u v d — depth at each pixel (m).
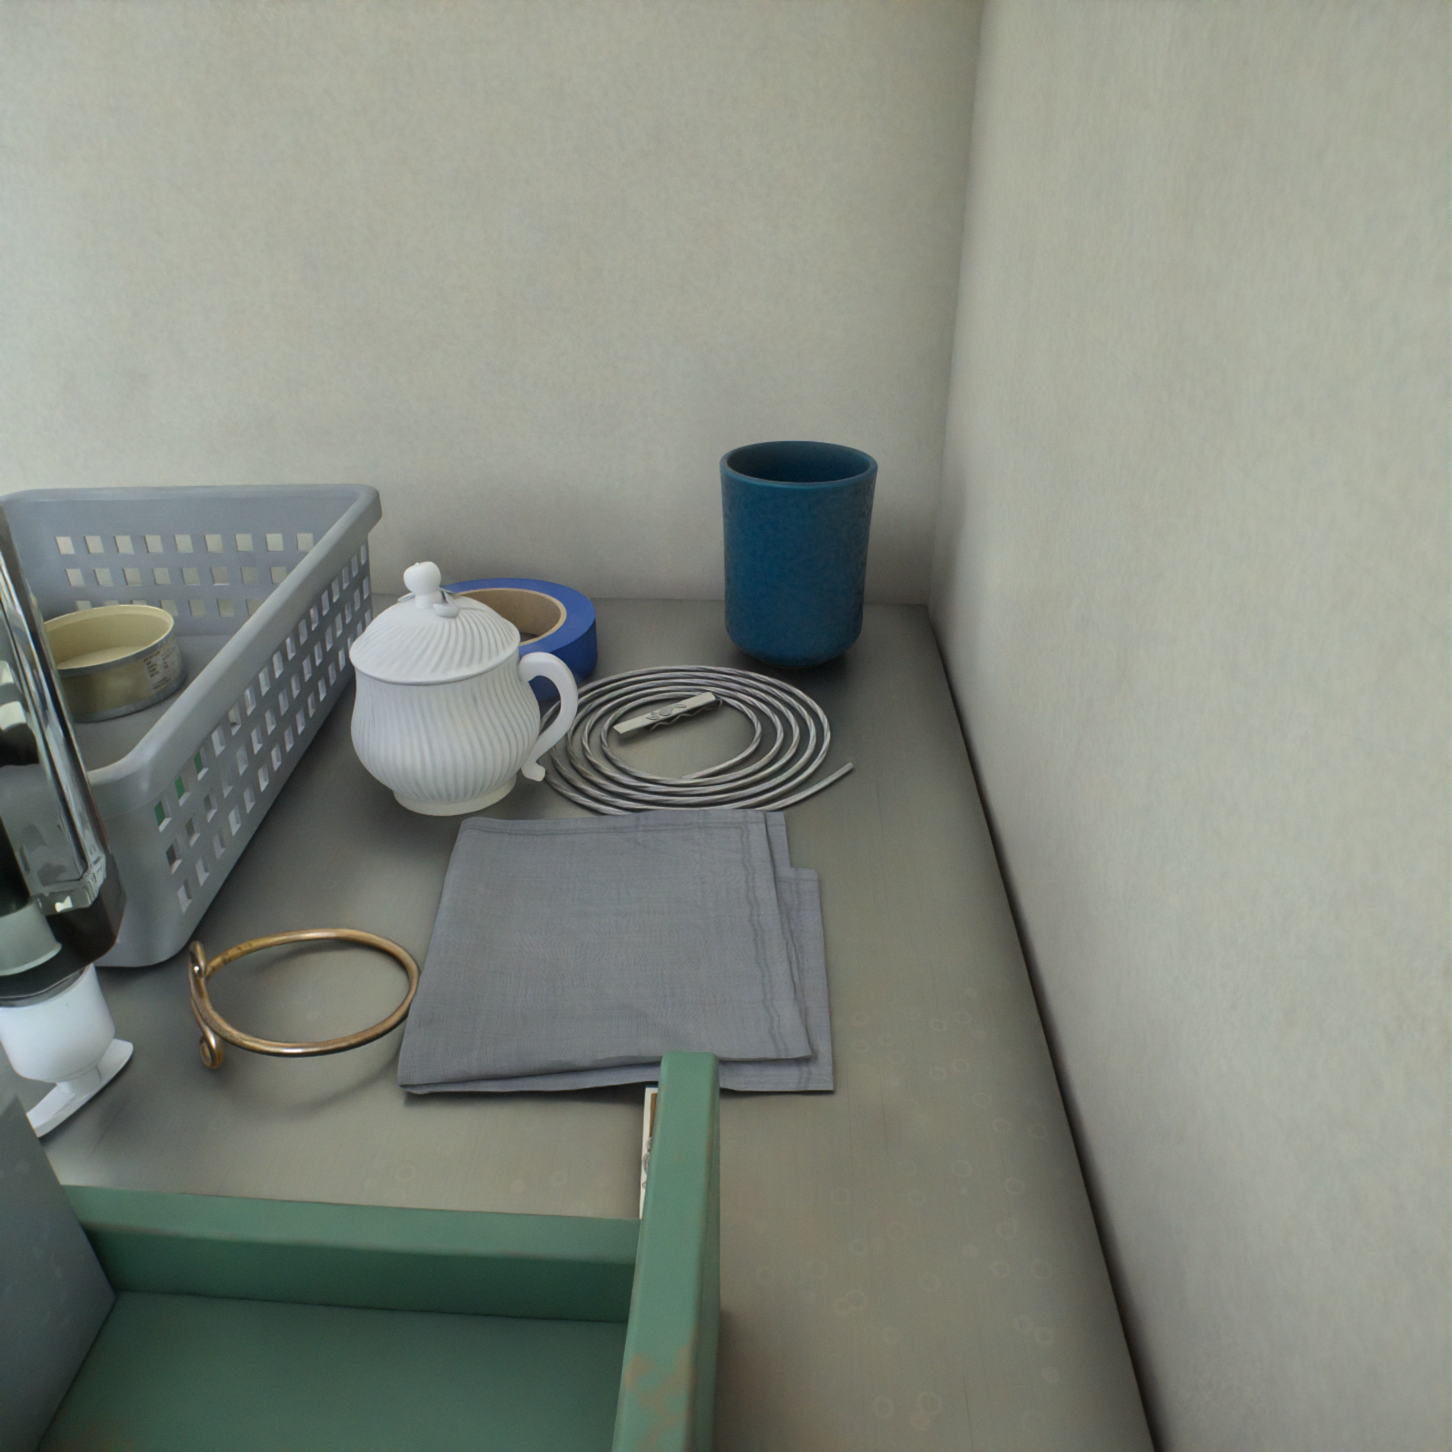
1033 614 0.404
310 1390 0.242
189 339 0.616
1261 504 0.214
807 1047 0.337
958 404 0.580
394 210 0.578
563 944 0.383
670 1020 0.351
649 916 0.397
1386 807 0.167
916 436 0.628
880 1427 0.244
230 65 0.545
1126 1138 0.284
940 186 0.562
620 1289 0.251
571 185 0.569
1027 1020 0.358
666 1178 0.199
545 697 0.548
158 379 0.628
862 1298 0.273
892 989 0.370
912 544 0.660
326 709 0.526
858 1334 0.264
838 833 0.450
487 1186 0.301
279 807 0.464
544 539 0.668
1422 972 0.156
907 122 0.548
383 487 0.656
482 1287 0.253
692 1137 0.207
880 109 0.546
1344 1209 0.174
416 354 0.616
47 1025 0.299
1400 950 0.162
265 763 0.452
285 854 0.435
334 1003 0.363
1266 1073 0.205
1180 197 0.258
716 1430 0.244
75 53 0.544
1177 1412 0.240
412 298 0.601
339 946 0.388
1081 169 0.345
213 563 0.590
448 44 0.538
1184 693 0.253
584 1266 0.247
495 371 0.619
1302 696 0.196
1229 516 0.229
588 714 0.536
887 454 0.634
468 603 0.446
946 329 0.598
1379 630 0.170
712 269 0.588
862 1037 0.351
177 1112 0.322
